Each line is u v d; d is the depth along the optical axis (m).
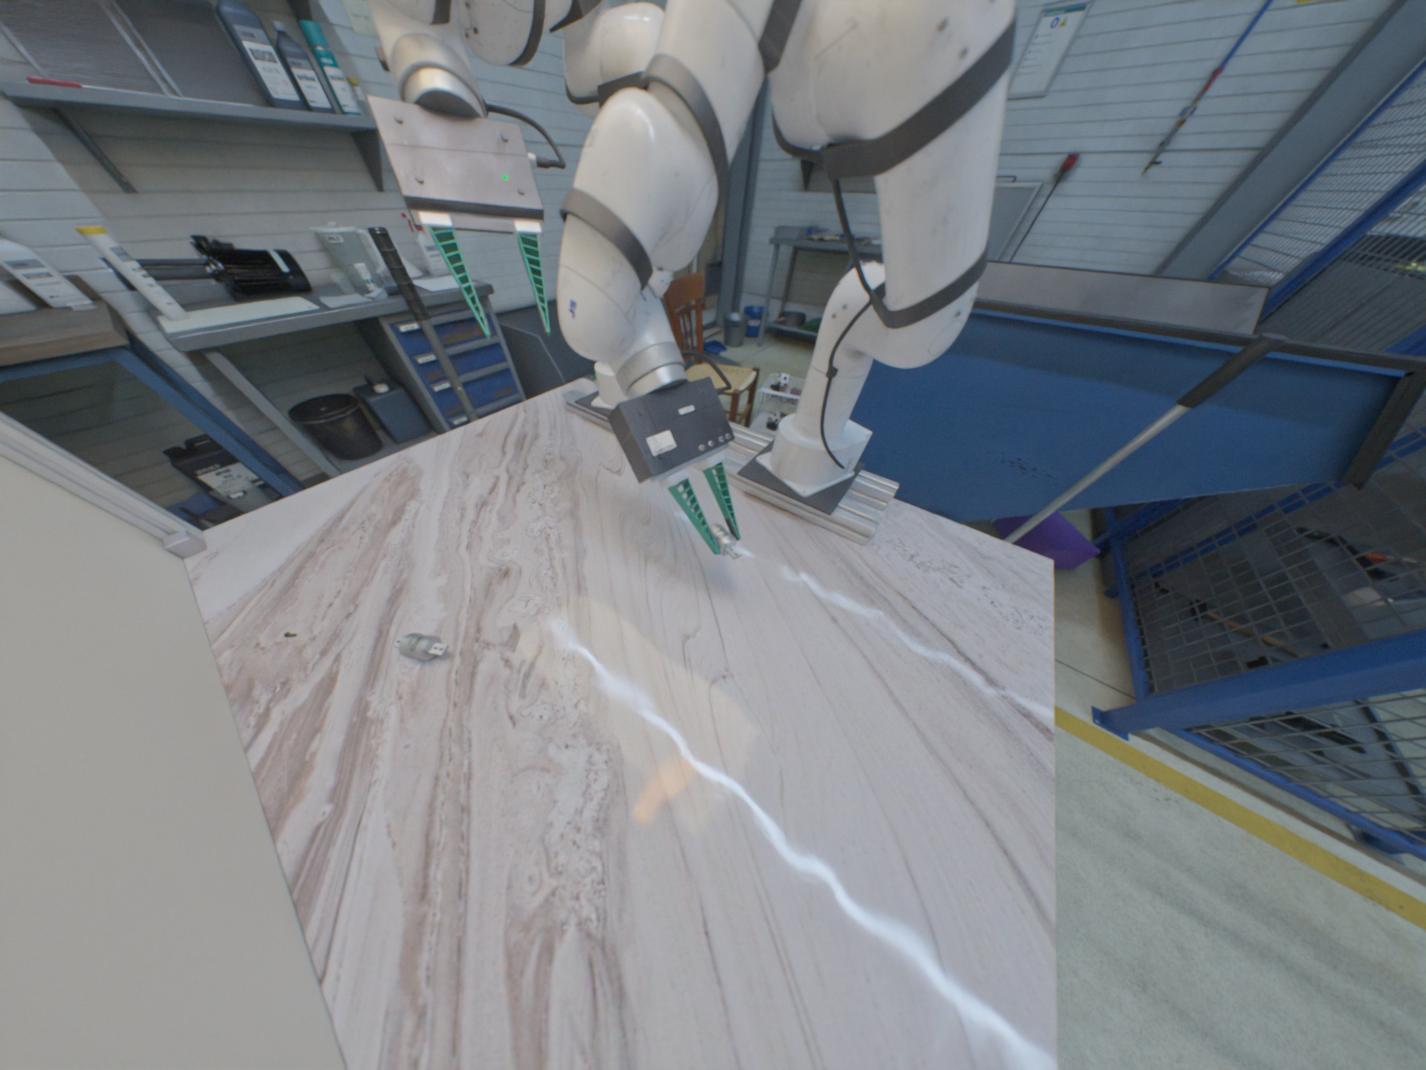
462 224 0.338
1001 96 0.197
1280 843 0.878
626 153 0.214
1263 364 0.653
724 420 0.381
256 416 1.561
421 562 0.487
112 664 0.287
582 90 0.428
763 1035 0.219
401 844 0.280
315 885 0.263
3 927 0.154
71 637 0.278
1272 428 0.688
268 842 0.277
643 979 0.234
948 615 0.435
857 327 0.363
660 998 0.228
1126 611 1.222
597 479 0.627
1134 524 1.415
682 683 0.372
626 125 0.209
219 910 0.219
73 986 0.157
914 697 0.364
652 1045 0.216
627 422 0.315
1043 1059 0.214
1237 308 1.017
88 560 0.351
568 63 0.417
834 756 0.326
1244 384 0.678
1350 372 0.605
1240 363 0.555
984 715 0.353
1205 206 1.926
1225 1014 0.695
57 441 1.220
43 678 0.240
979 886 0.266
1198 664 1.067
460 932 0.248
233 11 1.008
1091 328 0.737
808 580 0.471
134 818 0.221
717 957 0.241
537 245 0.366
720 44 0.207
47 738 0.217
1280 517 0.984
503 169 0.333
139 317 1.230
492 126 0.326
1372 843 0.872
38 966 0.154
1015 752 0.330
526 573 0.475
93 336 0.913
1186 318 1.079
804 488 0.533
